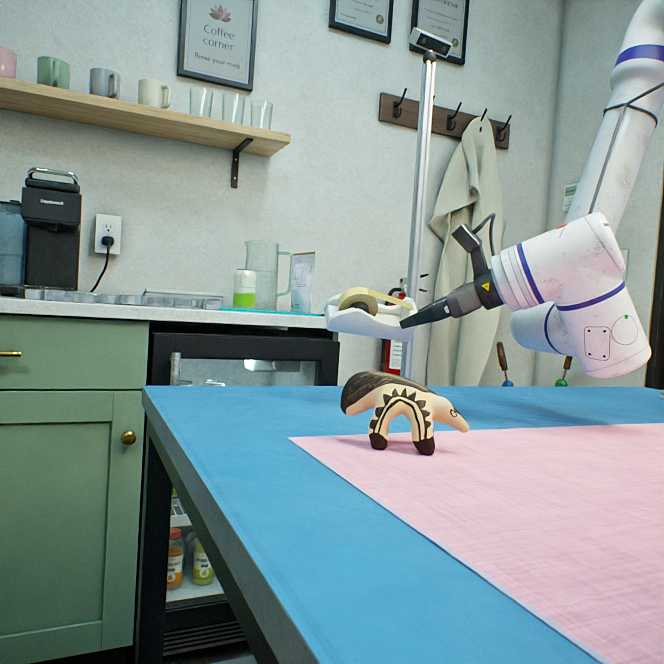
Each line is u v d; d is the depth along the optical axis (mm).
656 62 935
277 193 1919
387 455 622
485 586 338
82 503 1271
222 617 1417
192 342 1339
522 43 2300
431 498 488
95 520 1285
